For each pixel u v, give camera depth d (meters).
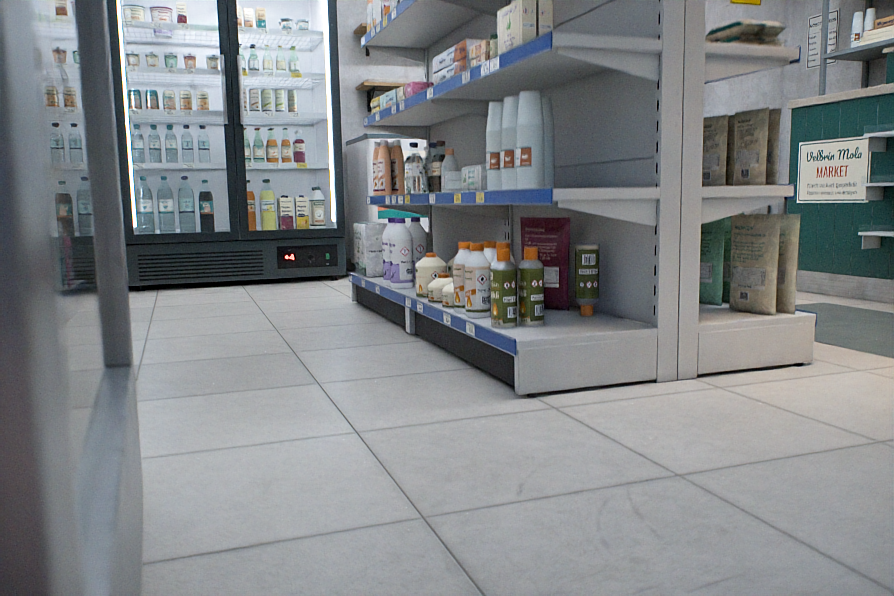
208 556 1.011
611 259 2.079
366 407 1.725
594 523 1.089
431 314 2.333
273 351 2.397
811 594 0.886
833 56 5.190
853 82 5.538
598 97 2.089
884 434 1.463
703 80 1.836
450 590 0.911
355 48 4.990
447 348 2.296
